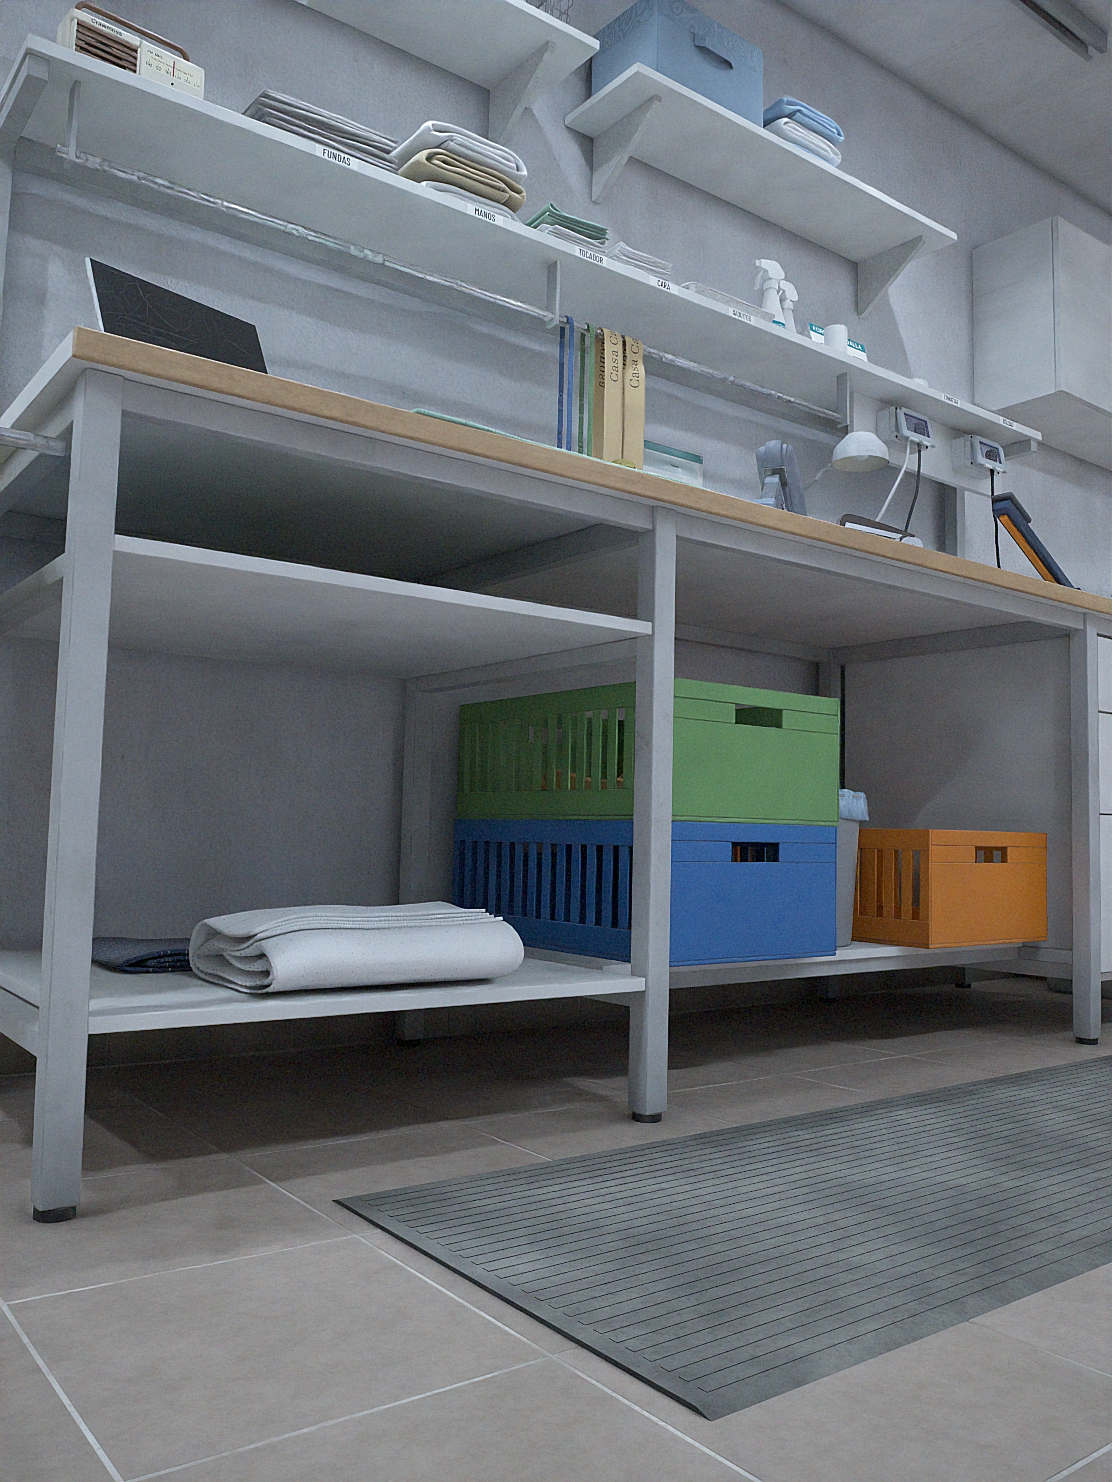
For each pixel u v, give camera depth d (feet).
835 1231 3.873
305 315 7.215
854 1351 2.966
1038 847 7.869
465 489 4.984
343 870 7.185
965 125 11.681
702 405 9.236
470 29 7.509
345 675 7.259
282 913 4.984
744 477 9.479
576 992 5.151
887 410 9.404
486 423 7.989
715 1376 2.805
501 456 4.914
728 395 9.162
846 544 6.230
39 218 6.289
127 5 6.630
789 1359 2.900
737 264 9.562
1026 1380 2.837
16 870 6.066
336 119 6.360
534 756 6.808
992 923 7.501
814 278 10.137
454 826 7.412
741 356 8.730
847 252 10.303
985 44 10.541
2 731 6.059
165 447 4.865
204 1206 4.022
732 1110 5.643
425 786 7.259
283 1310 3.168
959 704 8.764
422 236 7.055
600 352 7.630
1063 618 7.727
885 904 7.377
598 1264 3.532
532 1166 4.564
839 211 9.623
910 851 7.255
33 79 5.414
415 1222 3.874
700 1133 5.138
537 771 6.775
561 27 7.498
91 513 3.994
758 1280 3.423
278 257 7.125
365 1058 6.713
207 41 6.912
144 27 6.685
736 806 6.168
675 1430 2.575
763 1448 2.500
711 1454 2.476
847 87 10.565
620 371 7.559
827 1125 5.317
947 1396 2.750
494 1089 5.988
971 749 8.657
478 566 6.807
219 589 4.688
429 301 7.640
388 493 5.475
